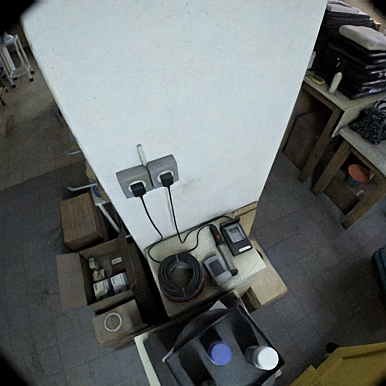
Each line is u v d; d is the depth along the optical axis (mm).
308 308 1663
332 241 1983
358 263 1860
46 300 1664
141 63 426
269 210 2167
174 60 451
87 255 1406
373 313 1618
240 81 565
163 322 1346
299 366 1437
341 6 1446
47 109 3134
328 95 1626
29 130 2862
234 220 1035
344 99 1594
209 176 831
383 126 1515
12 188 2296
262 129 757
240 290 1237
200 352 584
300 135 2257
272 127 772
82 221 1620
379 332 1532
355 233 2026
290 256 1905
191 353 582
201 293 916
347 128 1659
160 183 674
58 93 396
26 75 3844
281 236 2012
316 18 501
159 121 552
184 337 609
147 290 1379
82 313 1625
